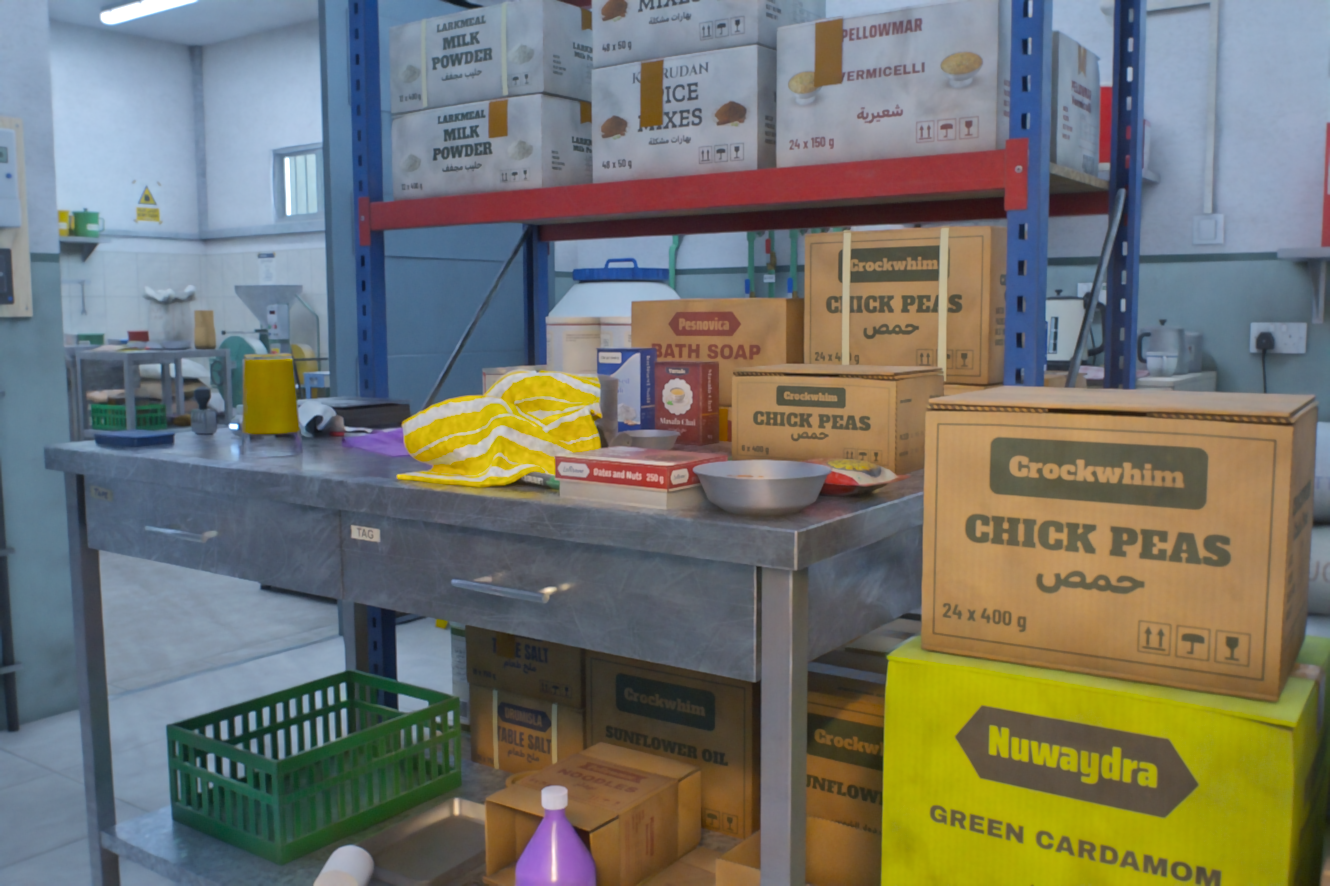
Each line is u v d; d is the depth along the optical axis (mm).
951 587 1125
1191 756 987
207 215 8720
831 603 1336
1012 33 1641
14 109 3005
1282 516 964
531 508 1333
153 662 3679
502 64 2189
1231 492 983
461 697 2622
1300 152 3334
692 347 2035
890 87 1766
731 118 1934
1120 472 1031
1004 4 1686
